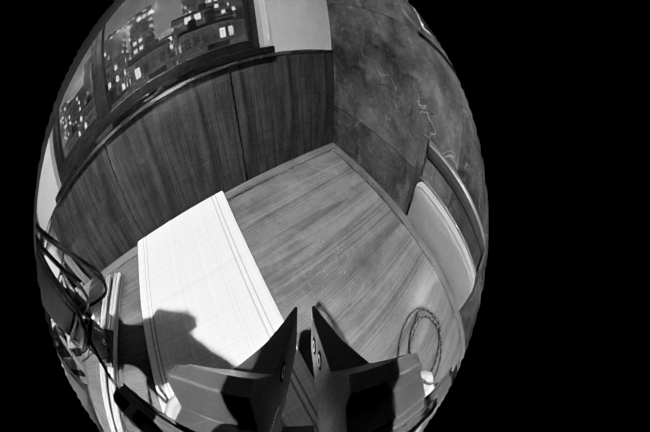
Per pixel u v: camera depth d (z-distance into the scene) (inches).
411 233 12.67
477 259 9.05
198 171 36.50
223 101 31.63
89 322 7.49
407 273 10.89
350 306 10.79
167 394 8.53
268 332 10.74
